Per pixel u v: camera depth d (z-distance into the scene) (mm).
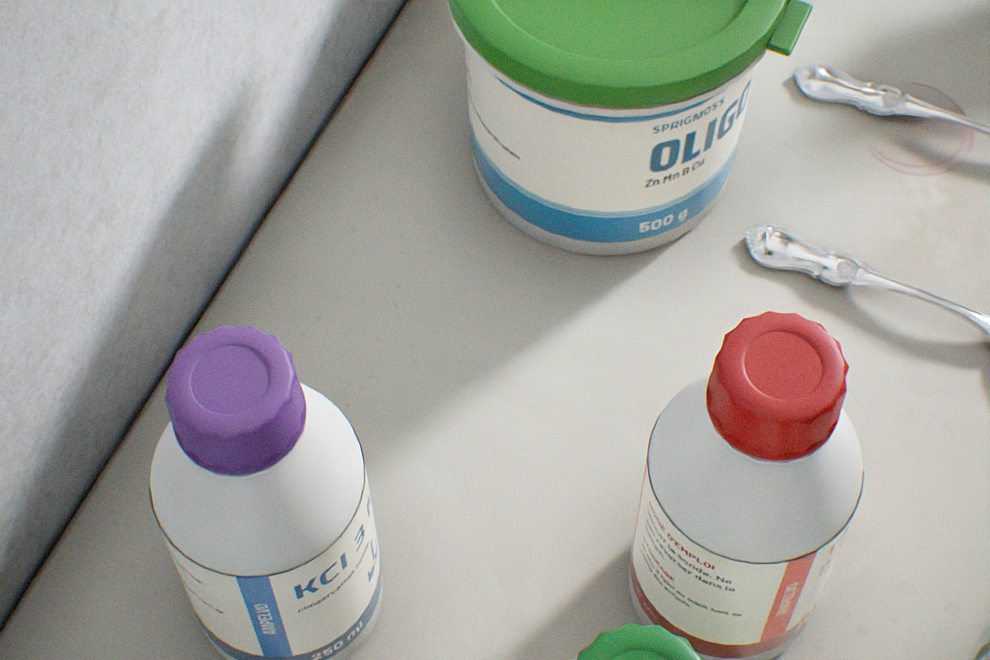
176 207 532
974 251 586
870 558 525
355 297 579
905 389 557
